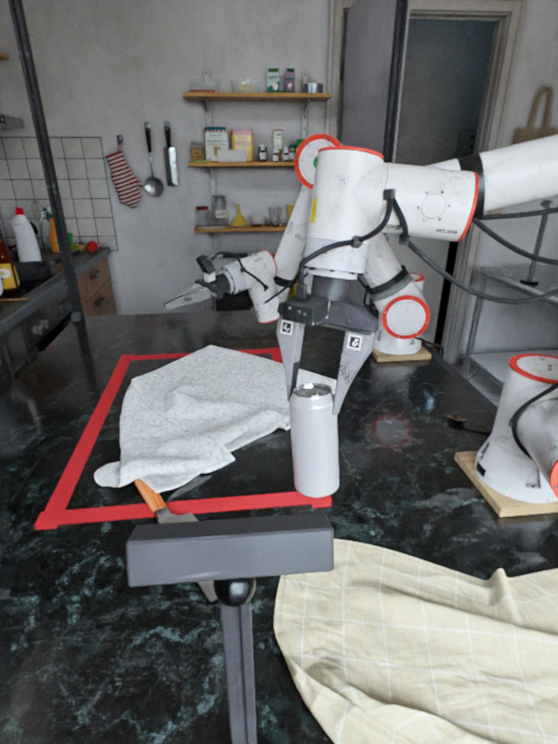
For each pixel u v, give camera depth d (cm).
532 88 249.8
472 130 395.0
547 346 321.5
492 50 249.1
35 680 50.7
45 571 64.3
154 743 45.2
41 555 66.9
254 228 249.4
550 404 63.4
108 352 138.3
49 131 238.5
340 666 51.5
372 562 65.3
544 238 287.2
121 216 259.6
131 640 54.9
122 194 249.8
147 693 49.4
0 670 51.7
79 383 118.9
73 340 147.8
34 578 63.2
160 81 233.3
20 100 231.6
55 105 233.8
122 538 69.8
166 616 57.8
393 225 53.5
